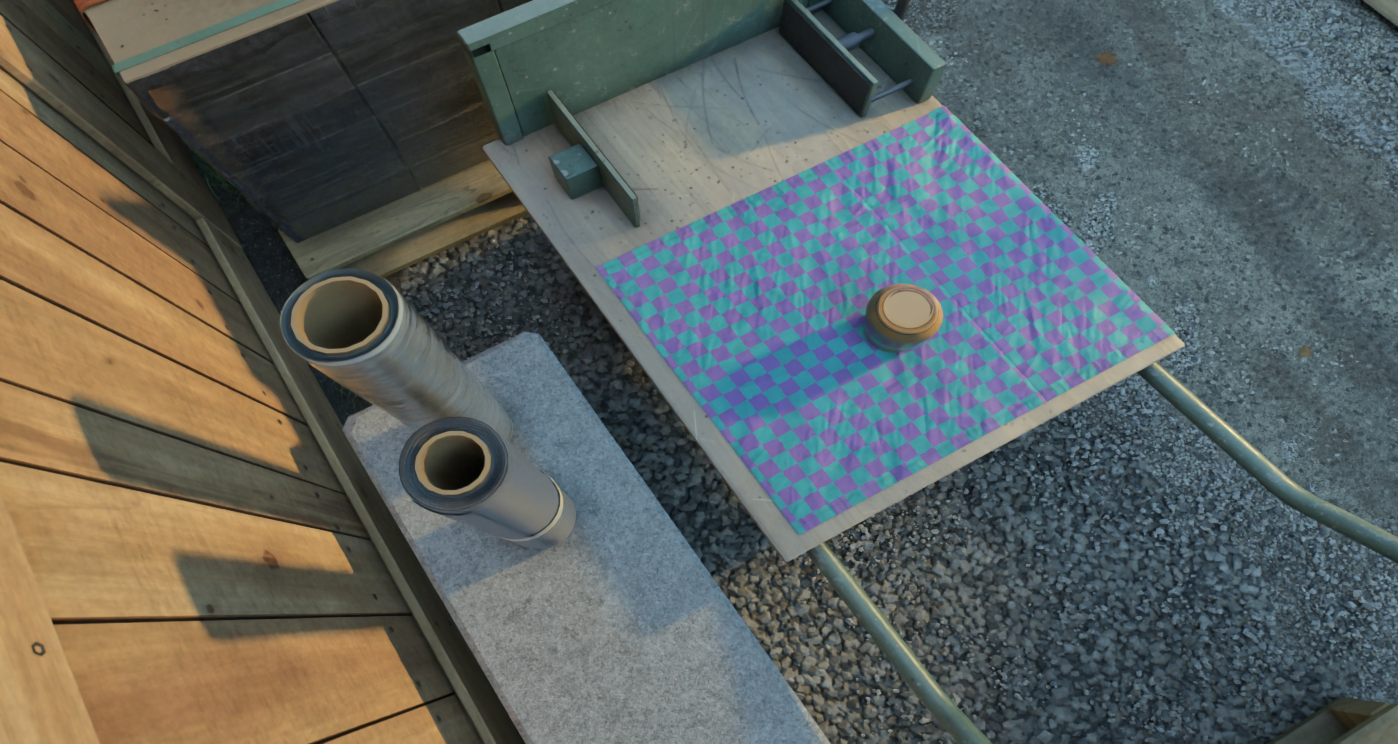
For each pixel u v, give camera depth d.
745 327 1.094
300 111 1.213
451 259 1.612
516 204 1.630
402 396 0.777
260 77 1.124
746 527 1.414
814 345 1.083
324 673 0.828
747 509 1.011
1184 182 1.637
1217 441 1.041
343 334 0.765
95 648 0.544
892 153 1.187
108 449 0.712
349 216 1.490
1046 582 1.371
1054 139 1.679
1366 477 1.419
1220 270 1.566
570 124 1.125
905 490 1.012
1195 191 1.629
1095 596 1.362
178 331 1.042
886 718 1.302
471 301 1.579
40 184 0.929
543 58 1.080
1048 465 1.442
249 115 1.173
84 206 1.011
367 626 1.015
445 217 1.505
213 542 0.783
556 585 1.046
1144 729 1.290
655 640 1.020
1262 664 1.314
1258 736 1.283
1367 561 1.371
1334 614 1.339
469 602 1.041
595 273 1.129
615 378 1.516
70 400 0.705
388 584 1.188
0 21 1.090
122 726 0.523
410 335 0.708
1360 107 1.695
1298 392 1.476
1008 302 1.099
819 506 1.006
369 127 1.311
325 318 0.726
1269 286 1.552
